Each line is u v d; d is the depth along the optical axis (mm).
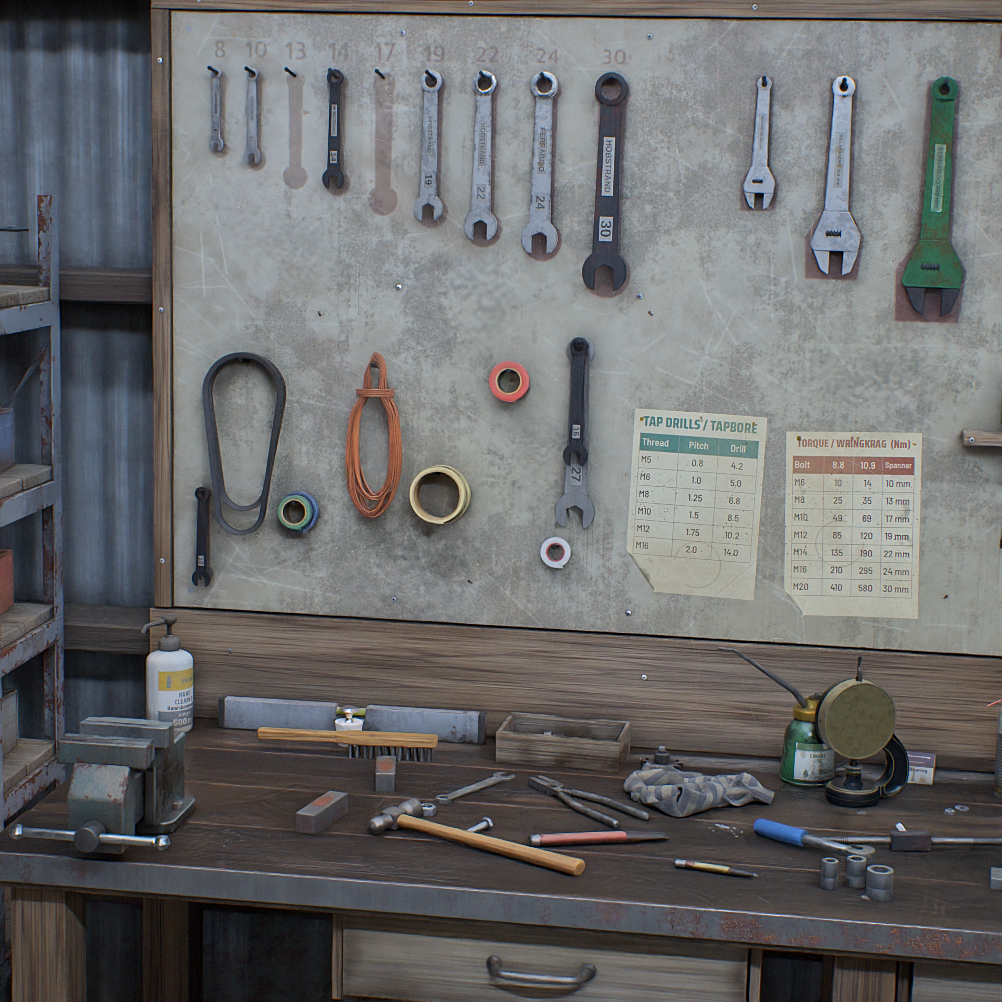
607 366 3160
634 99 3085
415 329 3198
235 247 3222
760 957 2621
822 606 3168
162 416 3278
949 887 2657
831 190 3039
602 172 3086
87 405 3494
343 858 2705
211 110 3191
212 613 3327
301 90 3163
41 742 3406
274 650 3321
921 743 3177
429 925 2669
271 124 3180
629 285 3133
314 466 3261
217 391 3266
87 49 3395
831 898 2605
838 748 2973
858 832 2871
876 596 3152
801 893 2620
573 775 3096
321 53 3149
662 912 2564
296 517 3281
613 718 3249
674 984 2629
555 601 3236
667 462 3169
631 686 3236
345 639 3298
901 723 3177
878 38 3014
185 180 3216
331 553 3281
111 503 3513
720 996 2622
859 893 2626
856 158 3048
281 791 2984
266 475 3231
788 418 3129
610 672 3237
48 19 3401
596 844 2784
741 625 3195
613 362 3157
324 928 3581
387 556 3267
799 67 3039
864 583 3152
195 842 2754
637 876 2666
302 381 3241
